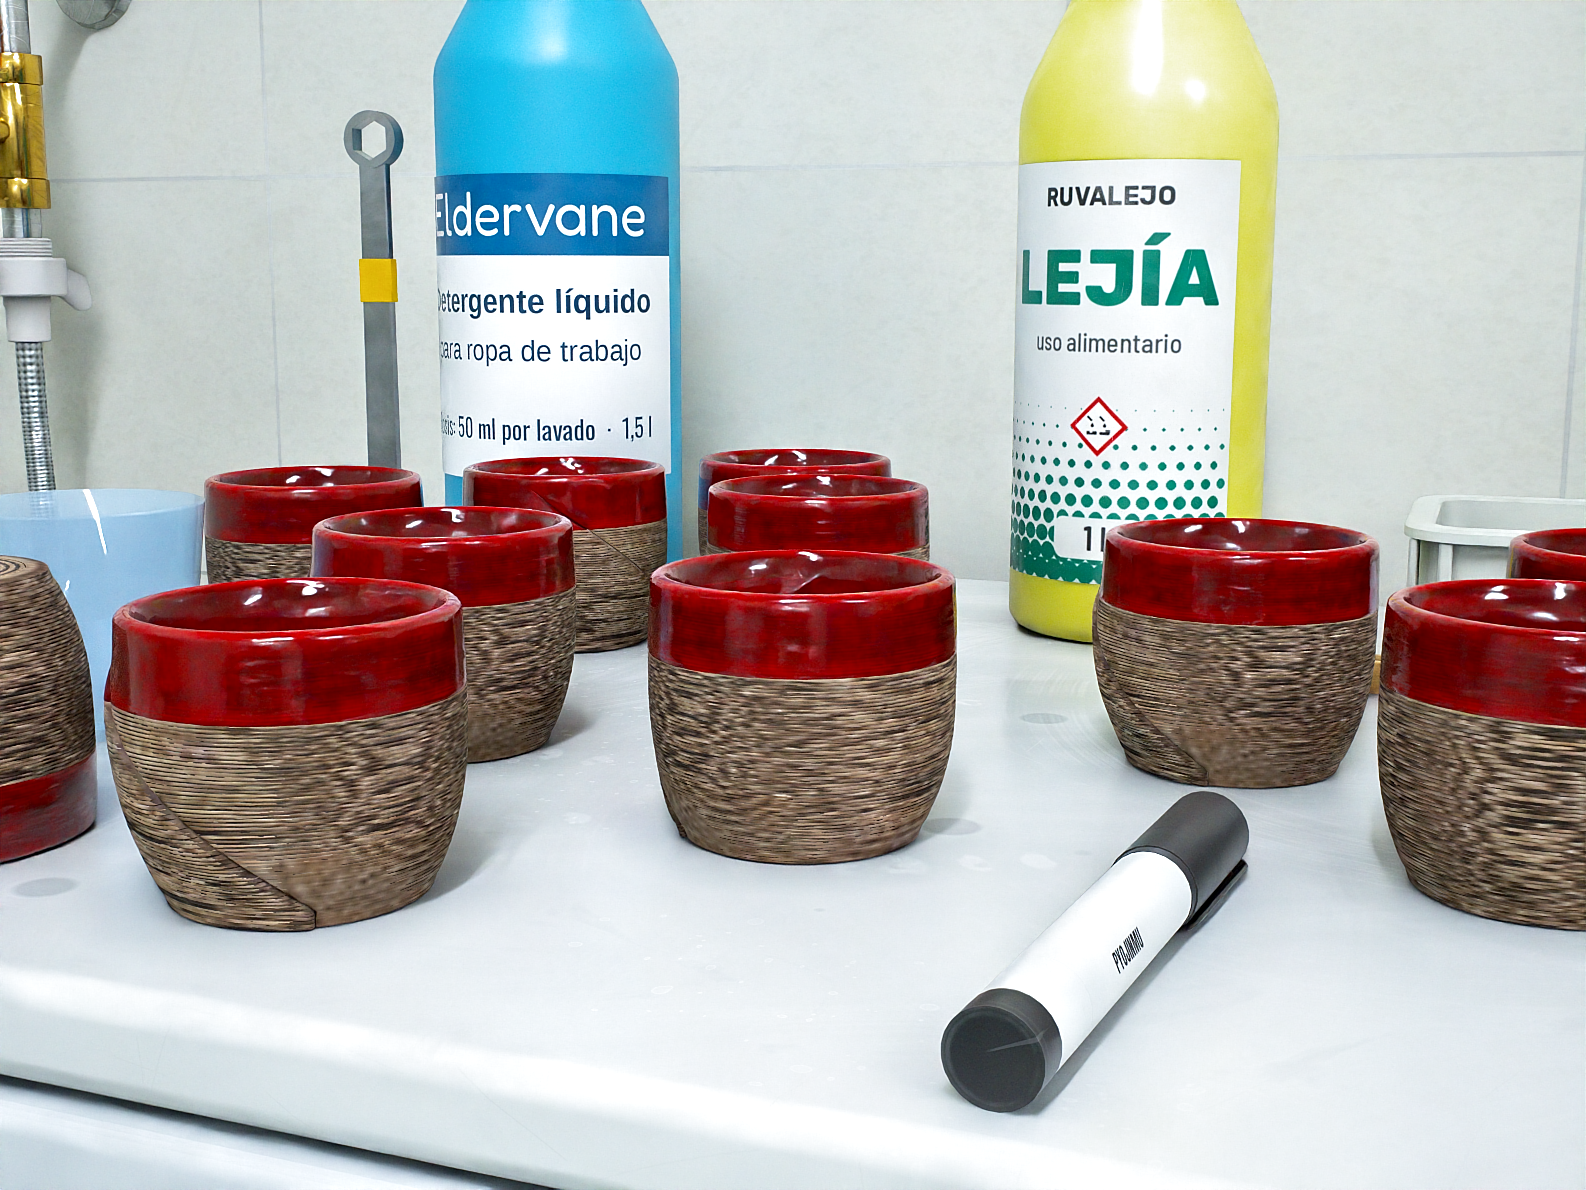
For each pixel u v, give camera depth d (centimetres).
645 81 69.6
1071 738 52.9
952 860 42.0
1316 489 77.8
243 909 37.0
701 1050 31.8
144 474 100.3
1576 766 36.3
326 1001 33.9
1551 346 73.6
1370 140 74.9
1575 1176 27.5
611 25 69.0
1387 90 74.4
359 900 37.7
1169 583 47.0
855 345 84.3
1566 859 36.8
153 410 99.4
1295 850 42.8
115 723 37.5
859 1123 29.3
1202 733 47.3
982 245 81.4
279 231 94.8
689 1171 30.1
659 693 42.2
